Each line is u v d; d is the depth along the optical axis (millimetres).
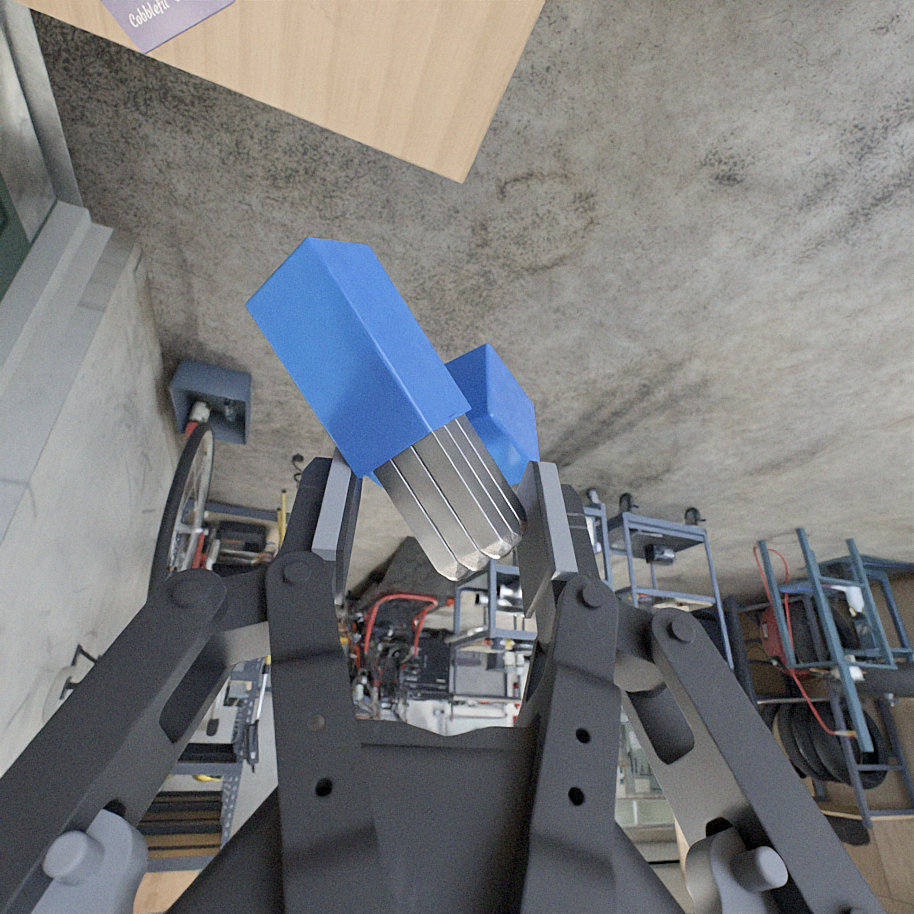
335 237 1389
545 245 1392
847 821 3755
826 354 1755
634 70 1018
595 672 97
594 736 84
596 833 74
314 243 110
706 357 1787
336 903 62
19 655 1205
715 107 1074
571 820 75
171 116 1121
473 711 7065
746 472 2557
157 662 86
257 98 342
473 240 1385
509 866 75
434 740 86
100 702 80
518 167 1201
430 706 6876
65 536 1333
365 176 1232
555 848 71
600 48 987
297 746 76
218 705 1438
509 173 1215
